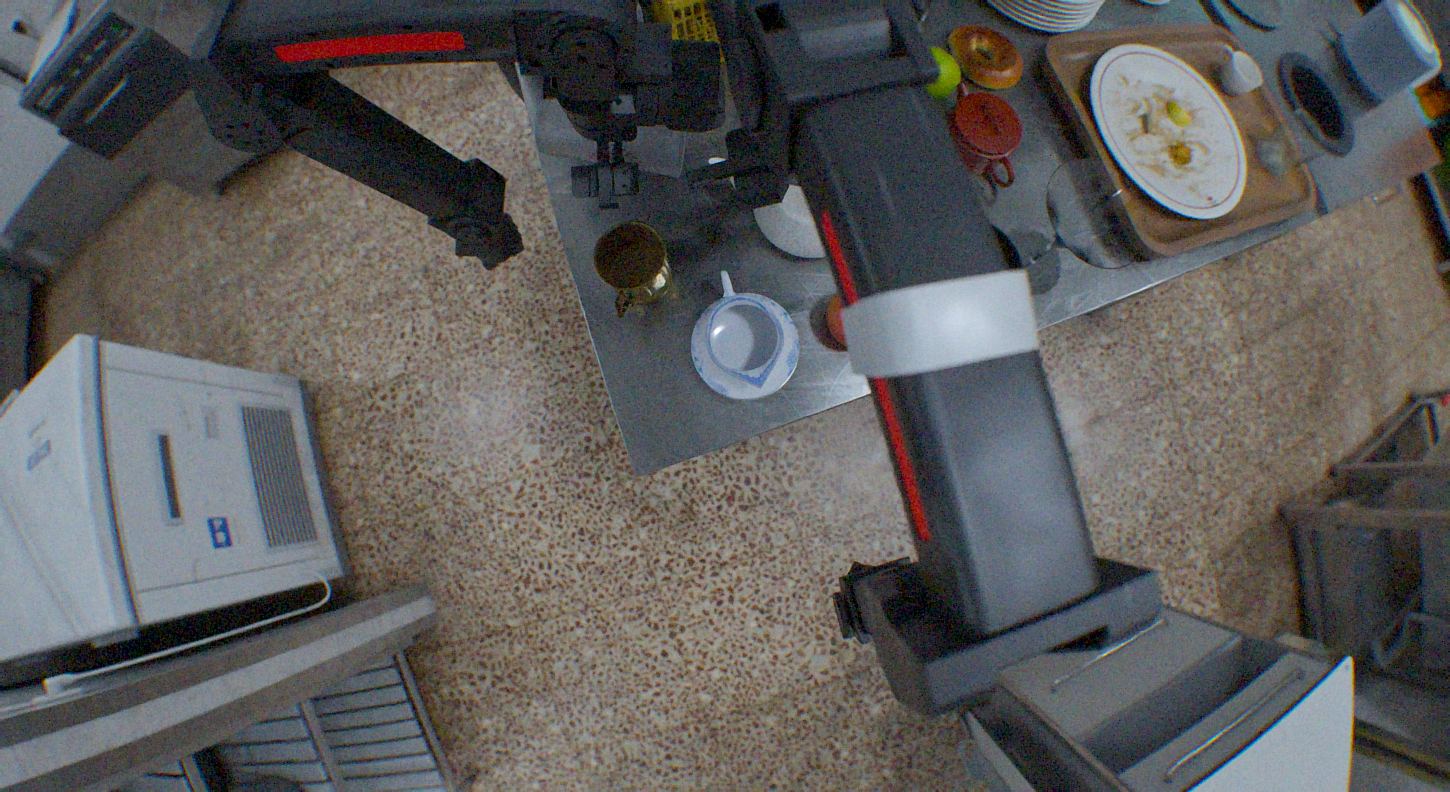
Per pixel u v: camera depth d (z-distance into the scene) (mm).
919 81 179
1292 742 496
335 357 1588
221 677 719
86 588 677
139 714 521
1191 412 1393
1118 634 149
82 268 1778
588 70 301
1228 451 1369
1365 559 1038
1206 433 1382
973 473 162
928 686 151
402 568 1498
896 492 1435
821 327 618
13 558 708
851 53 186
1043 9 593
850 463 1452
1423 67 424
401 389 1558
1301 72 627
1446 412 1266
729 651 1416
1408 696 852
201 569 943
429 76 1686
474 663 1453
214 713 668
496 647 1455
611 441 1499
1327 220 1413
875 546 1423
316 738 938
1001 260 171
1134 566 160
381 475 1533
